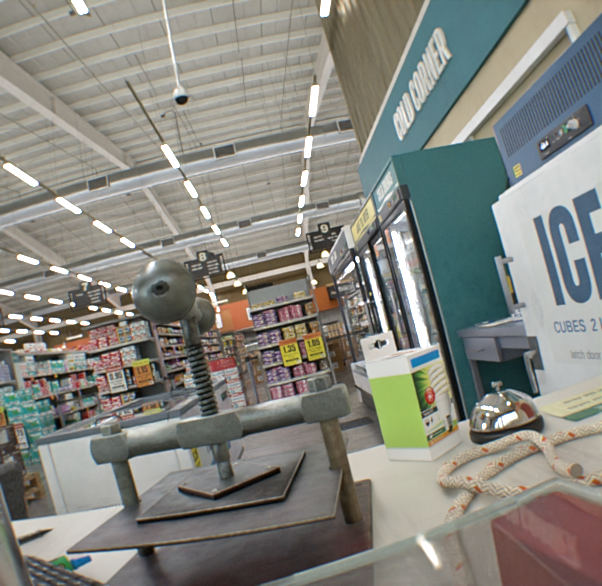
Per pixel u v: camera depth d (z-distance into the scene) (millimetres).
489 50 2680
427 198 2828
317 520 288
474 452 474
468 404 2724
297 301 8223
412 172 2839
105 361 7795
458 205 2836
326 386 391
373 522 388
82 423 3004
